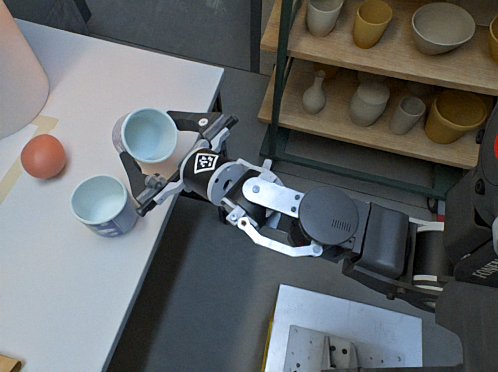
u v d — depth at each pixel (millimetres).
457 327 239
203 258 1388
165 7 1969
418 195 1514
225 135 505
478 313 220
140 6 1968
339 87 1343
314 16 947
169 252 1397
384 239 398
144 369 1230
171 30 1900
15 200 622
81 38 781
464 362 226
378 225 405
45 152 599
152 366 1234
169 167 653
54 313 547
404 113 1161
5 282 566
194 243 1413
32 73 659
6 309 550
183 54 1832
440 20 982
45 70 742
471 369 218
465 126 1119
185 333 1276
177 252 1397
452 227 321
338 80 1357
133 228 603
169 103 714
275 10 1050
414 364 819
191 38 1879
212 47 1855
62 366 518
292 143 1616
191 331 1279
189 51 1841
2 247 588
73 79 735
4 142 670
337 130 1262
